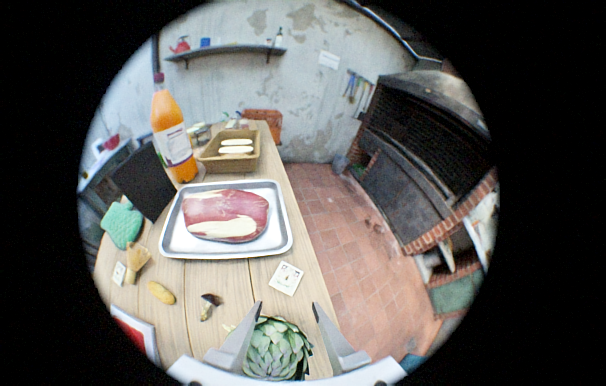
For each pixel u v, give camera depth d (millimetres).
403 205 1086
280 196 308
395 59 594
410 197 986
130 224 151
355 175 1888
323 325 69
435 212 678
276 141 1208
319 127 1489
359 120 1424
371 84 984
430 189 722
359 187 1766
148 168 165
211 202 244
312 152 1809
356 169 1937
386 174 1298
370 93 1066
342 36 505
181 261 177
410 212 991
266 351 56
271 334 73
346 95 1146
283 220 270
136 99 385
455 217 444
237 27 348
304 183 1575
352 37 494
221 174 372
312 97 1140
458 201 525
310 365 87
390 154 1168
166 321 83
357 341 453
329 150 1845
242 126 573
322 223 1202
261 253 207
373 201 1568
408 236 1000
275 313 159
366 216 1368
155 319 72
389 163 1224
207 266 190
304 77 932
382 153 1301
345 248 1043
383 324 520
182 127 219
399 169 1095
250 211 264
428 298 577
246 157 335
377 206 1499
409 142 1242
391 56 576
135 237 148
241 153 399
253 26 379
